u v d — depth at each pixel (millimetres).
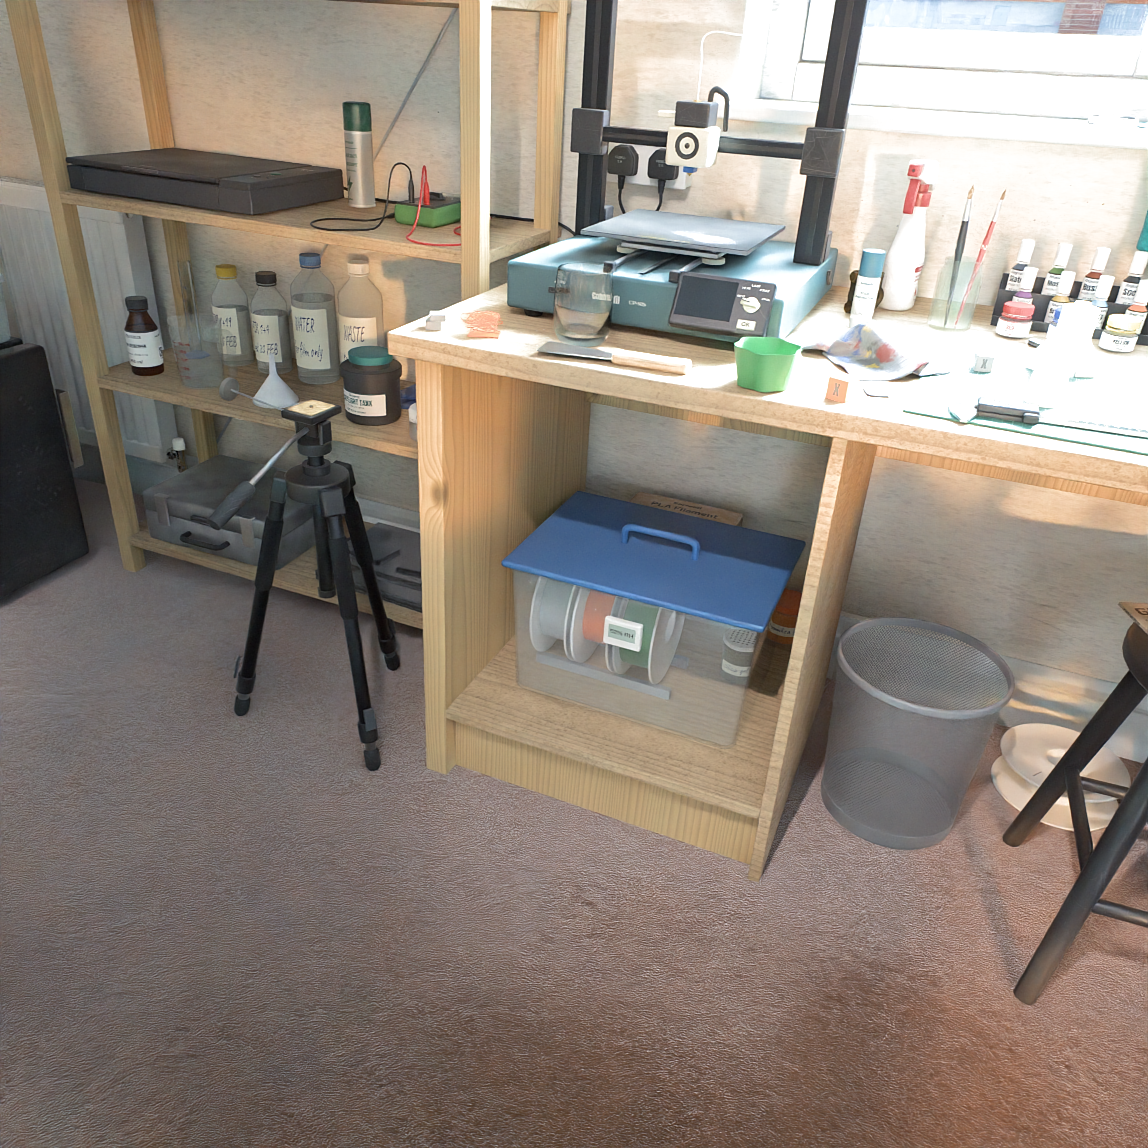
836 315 1434
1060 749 1673
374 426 1797
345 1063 1174
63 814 1511
